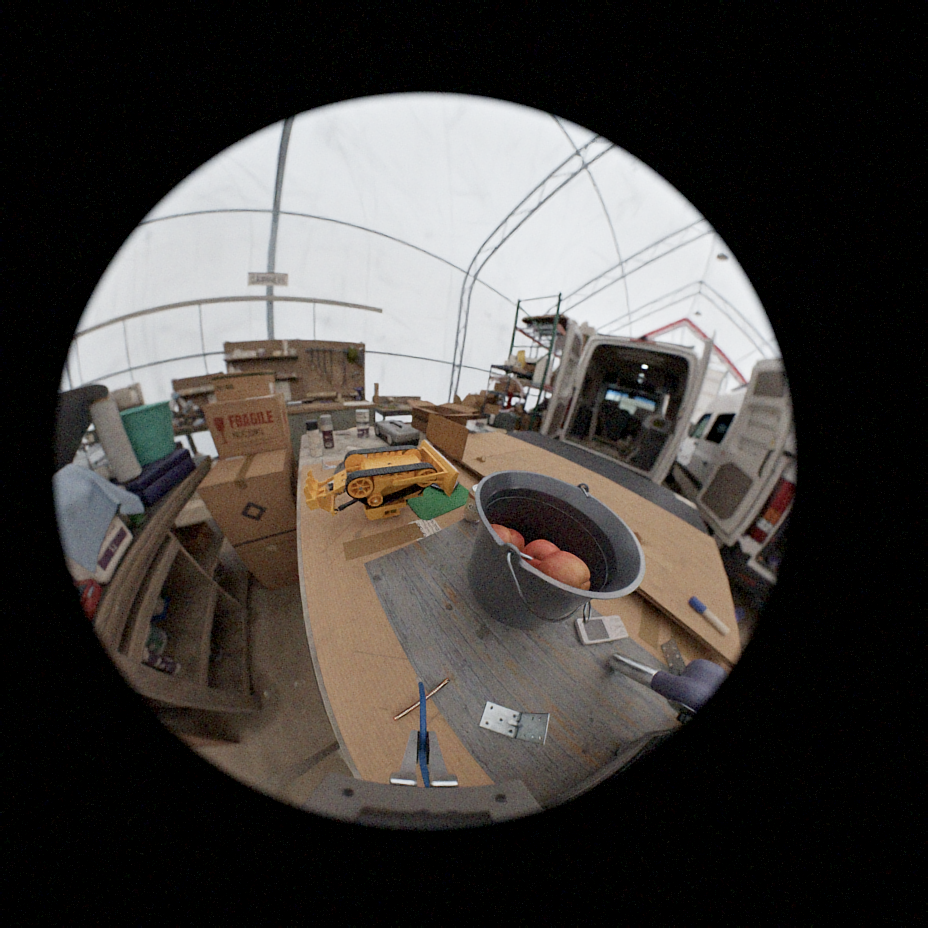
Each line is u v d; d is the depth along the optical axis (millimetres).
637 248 1751
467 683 190
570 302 4154
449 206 1714
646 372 2443
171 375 1397
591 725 92
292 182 836
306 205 1204
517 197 1470
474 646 244
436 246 2409
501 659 221
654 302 3302
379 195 1400
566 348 1955
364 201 1435
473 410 1460
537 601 202
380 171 1046
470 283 3250
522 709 145
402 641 249
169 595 376
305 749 252
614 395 7743
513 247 2528
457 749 104
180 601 386
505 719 135
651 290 2887
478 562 307
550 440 1427
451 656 230
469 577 360
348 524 492
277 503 749
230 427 708
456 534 496
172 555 356
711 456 1346
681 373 1502
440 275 2892
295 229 1410
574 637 235
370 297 2547
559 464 922
